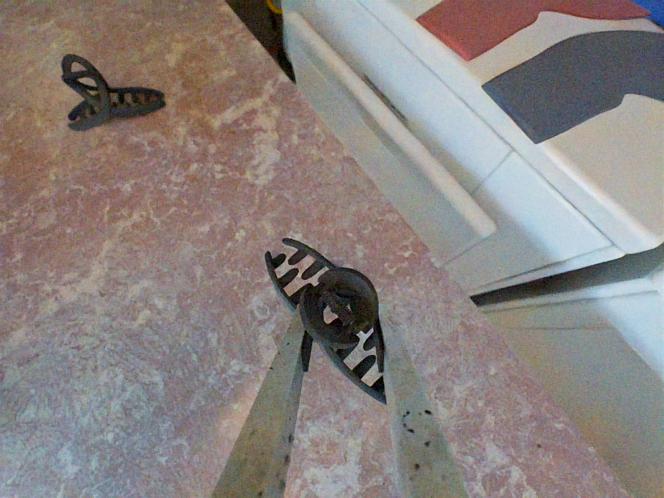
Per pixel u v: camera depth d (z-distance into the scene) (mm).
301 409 252
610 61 269
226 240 304
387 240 296
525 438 238
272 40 1519
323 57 450
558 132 249
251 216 311
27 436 254
